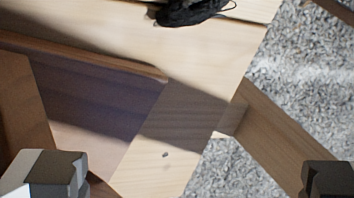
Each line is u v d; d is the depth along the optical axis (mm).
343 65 2139
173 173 413
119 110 314
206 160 2006
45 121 230
